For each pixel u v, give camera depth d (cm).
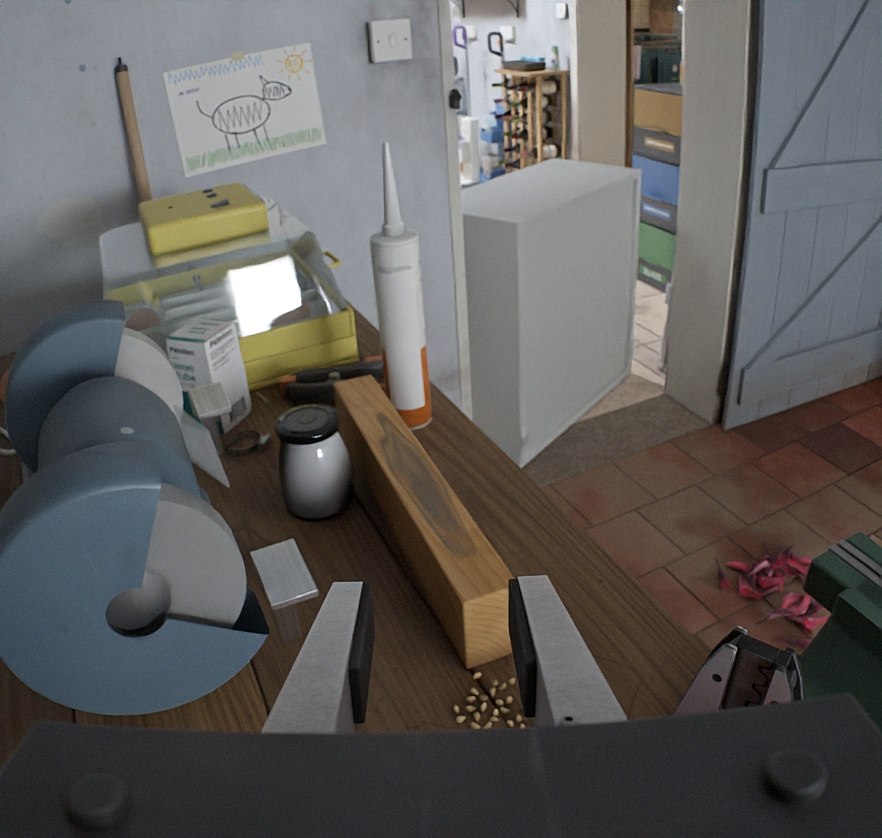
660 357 283.0
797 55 183.4
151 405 57.7
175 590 46.1
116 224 139.4
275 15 134.3
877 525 193.1
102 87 126.8
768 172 195.2
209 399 72.3
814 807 5.9
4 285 134.4
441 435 83.1
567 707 11.2
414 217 166.6
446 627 57.3
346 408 75.8
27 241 132.9
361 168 156.4
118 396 56.2
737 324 221.2
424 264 173.3
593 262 234.8
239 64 135.6
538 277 210.6
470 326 218.0
